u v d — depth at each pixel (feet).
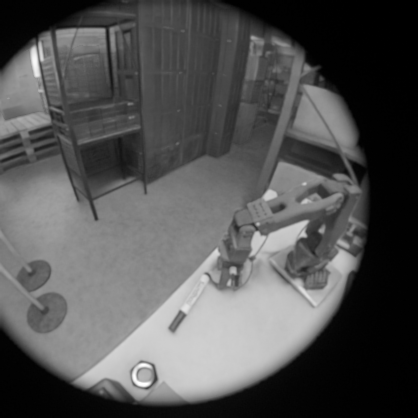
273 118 16.886
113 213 5.601
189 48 5.332
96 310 3.344
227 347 0.928
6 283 3.616
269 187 4.346
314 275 1.157
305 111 3.184
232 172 7.765
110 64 4.778
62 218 5.389
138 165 6.788
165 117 6.080
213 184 6.982
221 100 7.363
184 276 3.969
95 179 7.201
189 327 1.024
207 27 5.415
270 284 1.229
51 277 3.847
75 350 2.749
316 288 1.101
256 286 1.223
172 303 1.142
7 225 5.073
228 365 0.851
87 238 4.794
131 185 6.874
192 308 1.115
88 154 7.114
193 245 4.653
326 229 0.867
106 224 5.221
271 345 0.912
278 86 18.173
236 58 6.305
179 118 6.592
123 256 4.368
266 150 9.925
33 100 16.181
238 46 6.049
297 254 1.086
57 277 3.858
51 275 3.886
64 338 2.889
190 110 6.824
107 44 4.432
